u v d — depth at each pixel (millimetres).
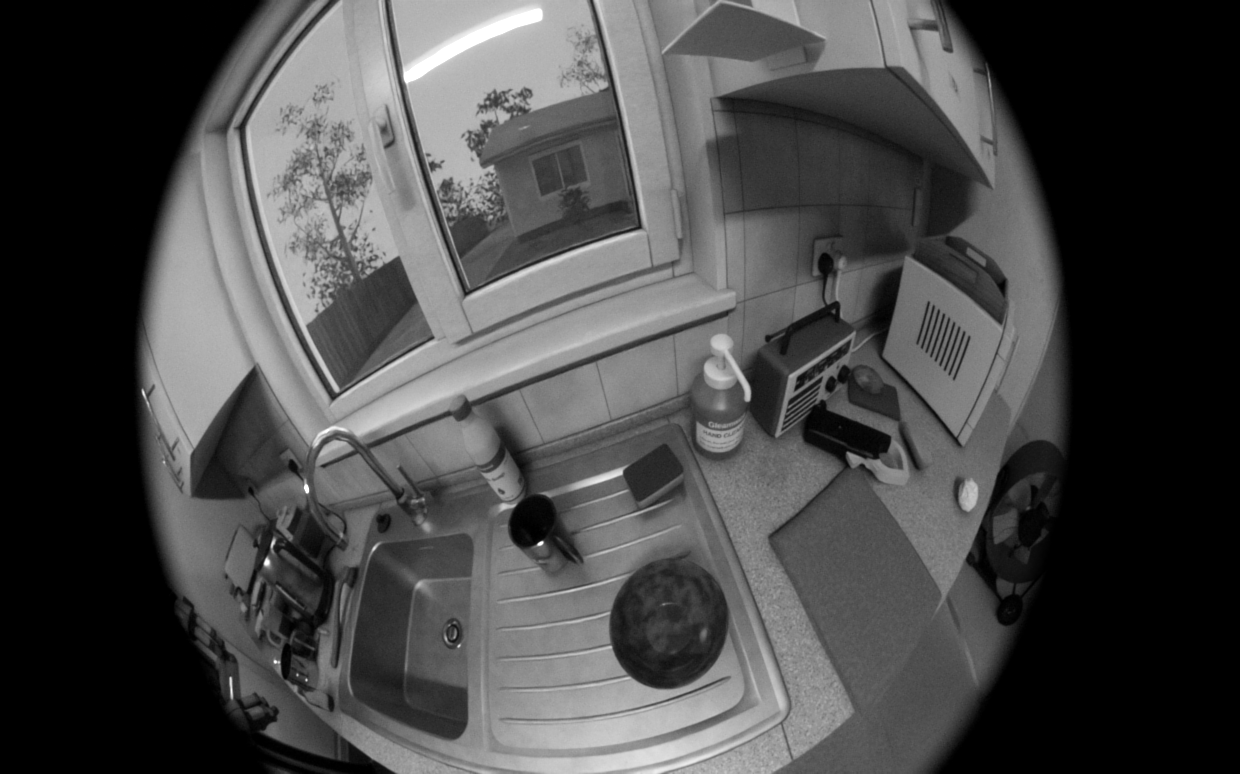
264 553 197
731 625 271
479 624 335
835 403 451
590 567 390
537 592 373
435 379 498
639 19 258
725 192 360
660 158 389
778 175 347
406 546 486
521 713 233
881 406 385
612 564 386
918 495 239
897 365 410
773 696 179
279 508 538
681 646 268
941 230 353
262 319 294
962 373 204
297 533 411
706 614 280
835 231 411
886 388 405
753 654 230
